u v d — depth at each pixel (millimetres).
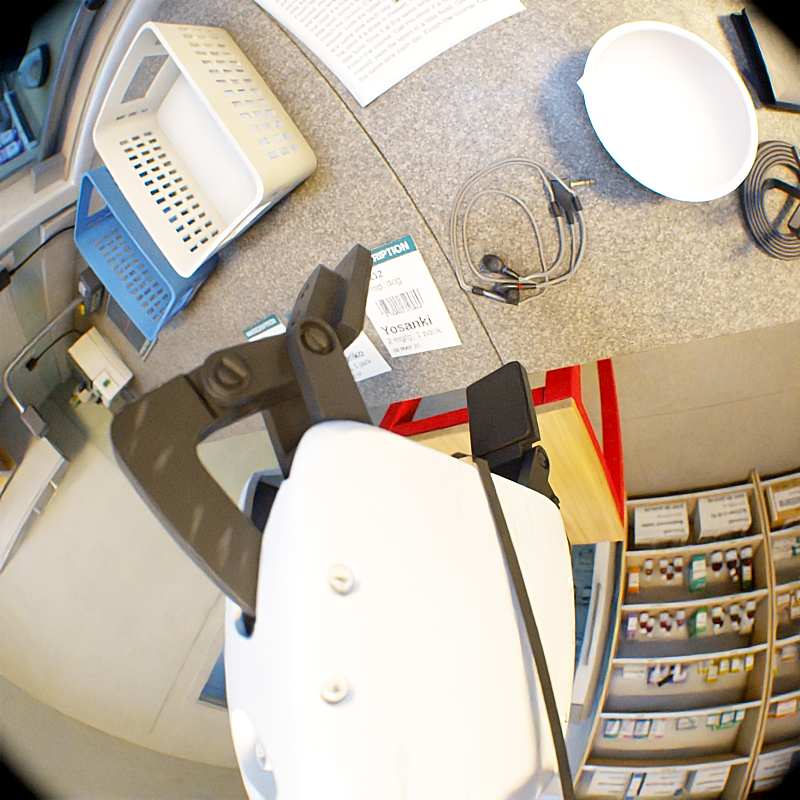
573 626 85
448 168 217
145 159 225
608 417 586
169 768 761
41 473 650
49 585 820
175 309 428
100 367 669
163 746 899
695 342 995
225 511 54
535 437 126
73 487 1059
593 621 1033
